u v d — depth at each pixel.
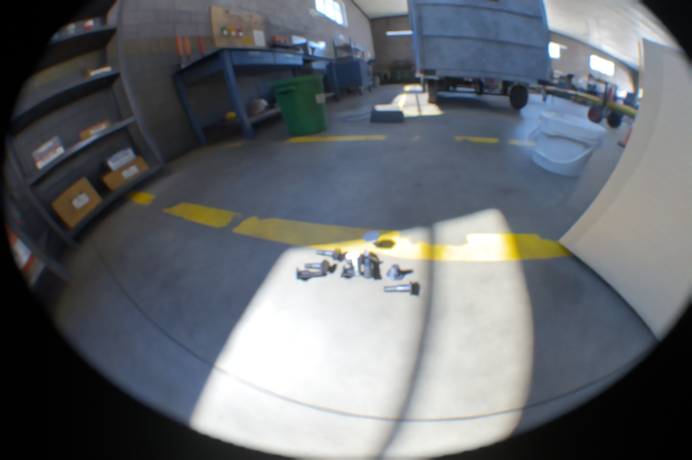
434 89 1.966
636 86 3.904
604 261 0.198
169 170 0.988
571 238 0.285
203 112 1.506
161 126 1.121
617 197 0.181
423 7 1.153
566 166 0.567
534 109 2.048
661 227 0.086
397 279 0.343
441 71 1.615
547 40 1.004
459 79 3.043
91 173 0.588
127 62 0.585
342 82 3.608
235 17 1.298
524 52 1.219
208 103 1.532
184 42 0.969
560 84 5.658
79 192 0.399
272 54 1.349
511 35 1.132
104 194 0.622
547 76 1.296
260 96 2.238
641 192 0.132
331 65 2.593
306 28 2.753
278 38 2.181
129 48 0.520
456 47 1.407
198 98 1.402
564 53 5.487
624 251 0.157
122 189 0.665
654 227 0.101
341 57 4.250
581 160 0.517
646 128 0.100
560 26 3.814
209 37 1.187
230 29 1.334
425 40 1.426
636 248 0.131
